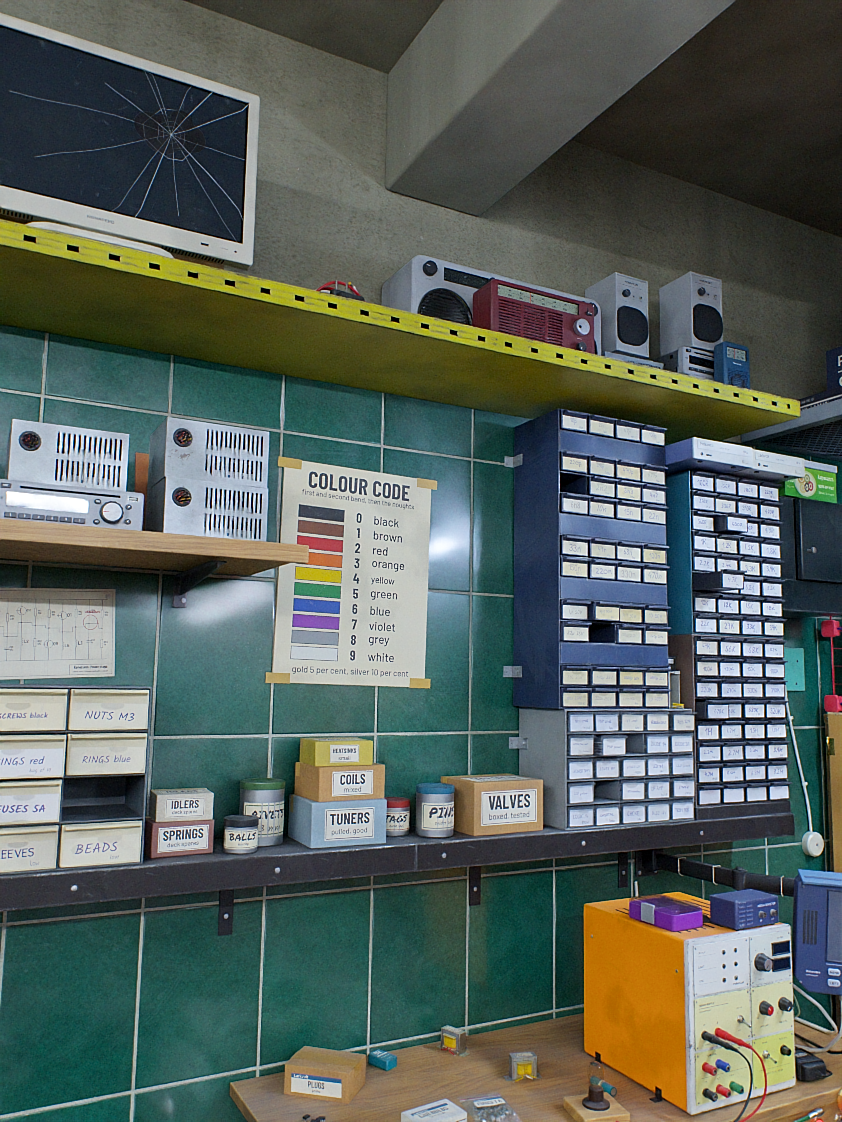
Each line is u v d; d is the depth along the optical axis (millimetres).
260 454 1343
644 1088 1468
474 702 1759
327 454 1667
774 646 1935
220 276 1293
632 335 1853
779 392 2273
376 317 1406
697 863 1786
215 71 1646
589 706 1697
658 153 2079
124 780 1434
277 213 1674
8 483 1174
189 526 1281
